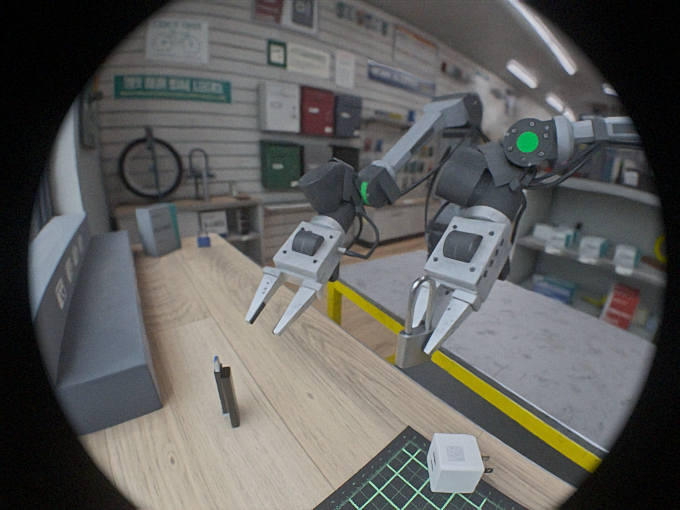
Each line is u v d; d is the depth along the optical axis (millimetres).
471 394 761
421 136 487
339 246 419
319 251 388
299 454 268
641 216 1116
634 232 1159
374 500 225
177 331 448
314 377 371
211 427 288
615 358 431
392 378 375
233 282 636
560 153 293
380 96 2827
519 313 583
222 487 229
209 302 545
